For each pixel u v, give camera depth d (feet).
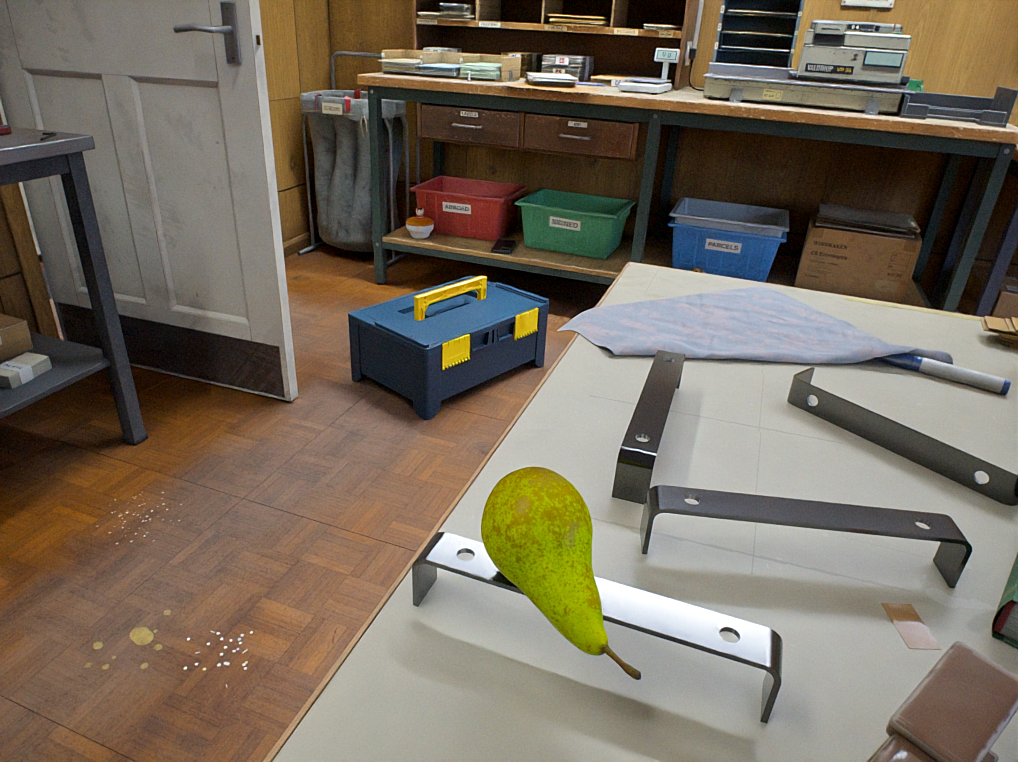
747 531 1.547
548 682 1.168
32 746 3.596
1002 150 6.749
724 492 1.462
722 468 1.767
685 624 1.132
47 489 5.522
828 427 1.978
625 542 1.497
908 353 2.346
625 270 3.173
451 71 8.570
